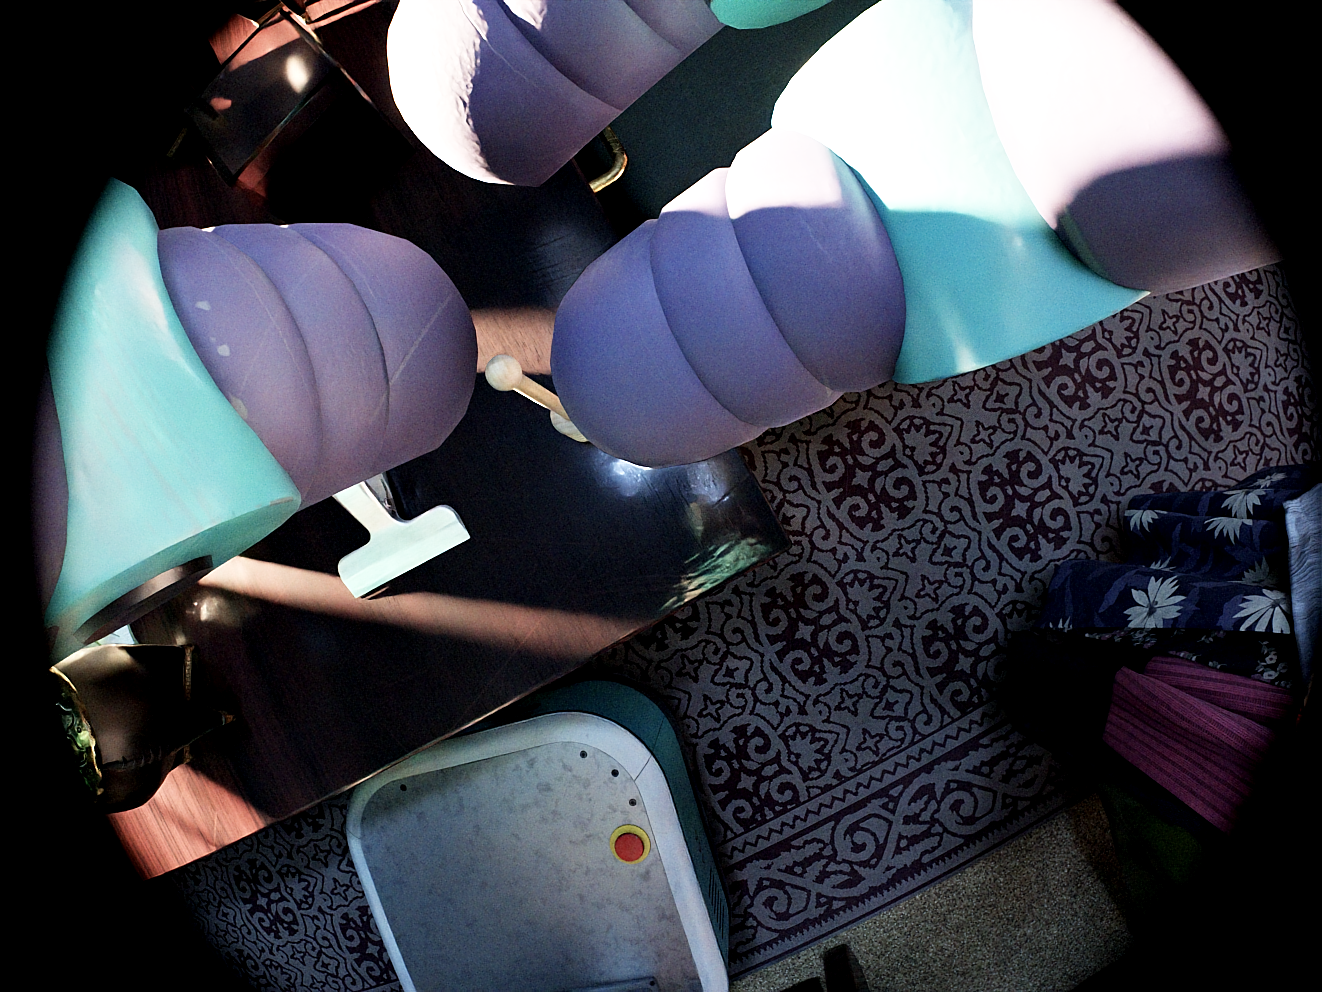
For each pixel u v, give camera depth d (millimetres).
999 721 834
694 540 291
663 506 293
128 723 233
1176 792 392
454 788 654
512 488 300
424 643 302
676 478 293
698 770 872
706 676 876
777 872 855
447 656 301
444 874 652
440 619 302
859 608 859
